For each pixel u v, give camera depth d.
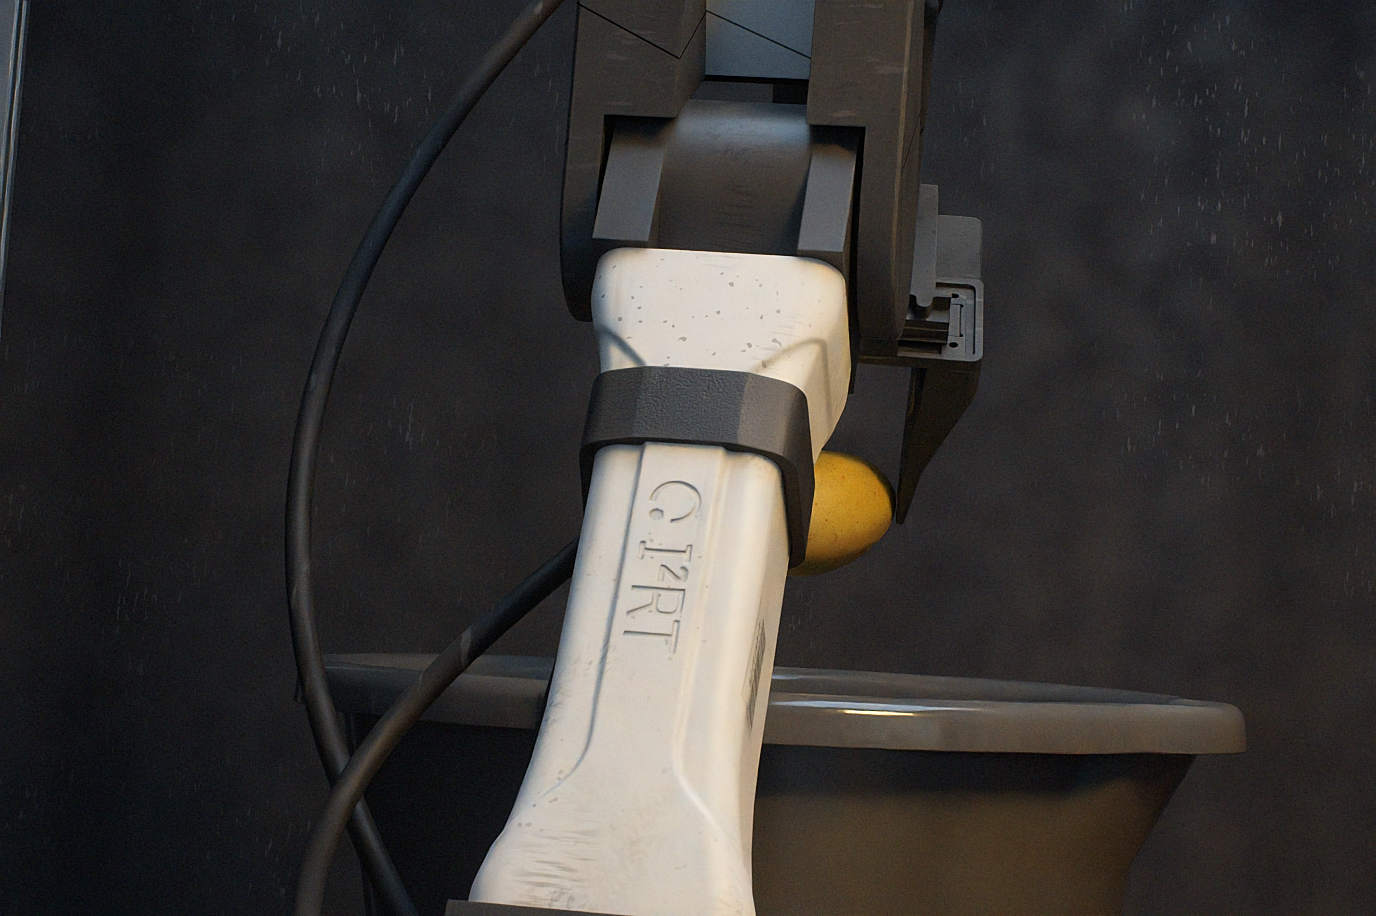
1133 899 1.668
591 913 0.648
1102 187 1.692
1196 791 1.667
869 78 0.769
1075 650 1.675
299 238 1.682
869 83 0.769
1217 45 1.693
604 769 0.674
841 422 1.686
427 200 1.688
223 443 1.673
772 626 0.734
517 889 0.658
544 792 0.674
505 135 1.692
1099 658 1.677
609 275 0.759
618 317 0.750
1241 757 1.669
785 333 0.742
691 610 0.697
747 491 0.718
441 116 0.889
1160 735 1.027
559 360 1.681
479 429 1.683
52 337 1.686
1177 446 1.680
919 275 1.091
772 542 0.723
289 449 1.674
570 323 1.682
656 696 0.684
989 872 1.006
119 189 1.689
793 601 1.678
